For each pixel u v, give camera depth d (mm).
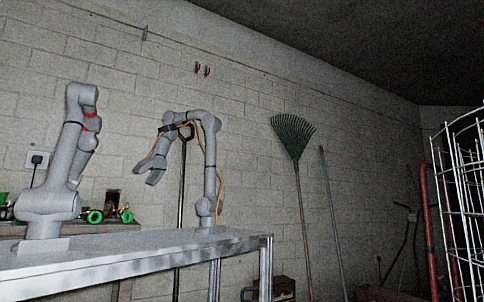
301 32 1970
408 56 2215
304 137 2039
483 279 2550
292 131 1986
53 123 1200
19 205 530
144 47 1493
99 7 1394
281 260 1758
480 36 1907
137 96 1427
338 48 2153
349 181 2278
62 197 568
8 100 1125
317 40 2060
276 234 1771
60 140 641
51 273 443
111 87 1362
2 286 390
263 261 997
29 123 1151
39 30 1229
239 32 1891
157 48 1534
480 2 1589
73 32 1306
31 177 1125
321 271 1933
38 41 1219
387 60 2294
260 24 1900
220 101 1708
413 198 2823
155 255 605
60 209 562
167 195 1427
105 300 1195
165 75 1534
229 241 817
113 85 1369
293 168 1951
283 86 2038
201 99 1636
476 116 2684
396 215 2589
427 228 1180
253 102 1852
